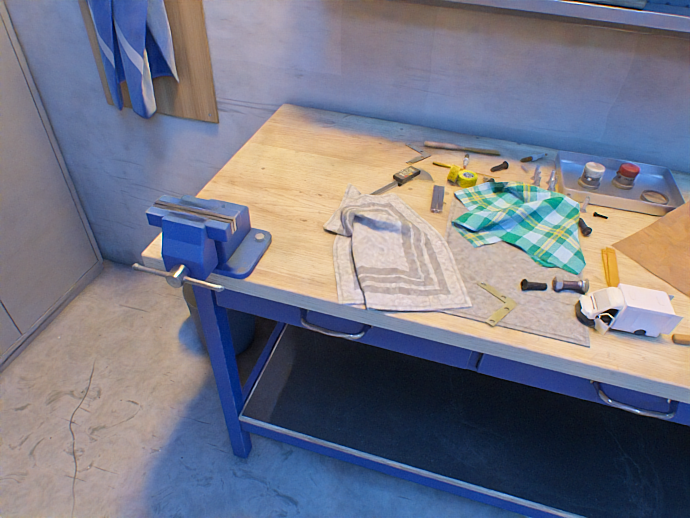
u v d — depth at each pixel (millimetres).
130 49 1232
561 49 1098
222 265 847
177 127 1553
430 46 1176
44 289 1772
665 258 930
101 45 1287
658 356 752
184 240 764
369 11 1164
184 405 1612
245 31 1284
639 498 1192
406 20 1154
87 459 1460
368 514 1377
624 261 921
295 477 1448
